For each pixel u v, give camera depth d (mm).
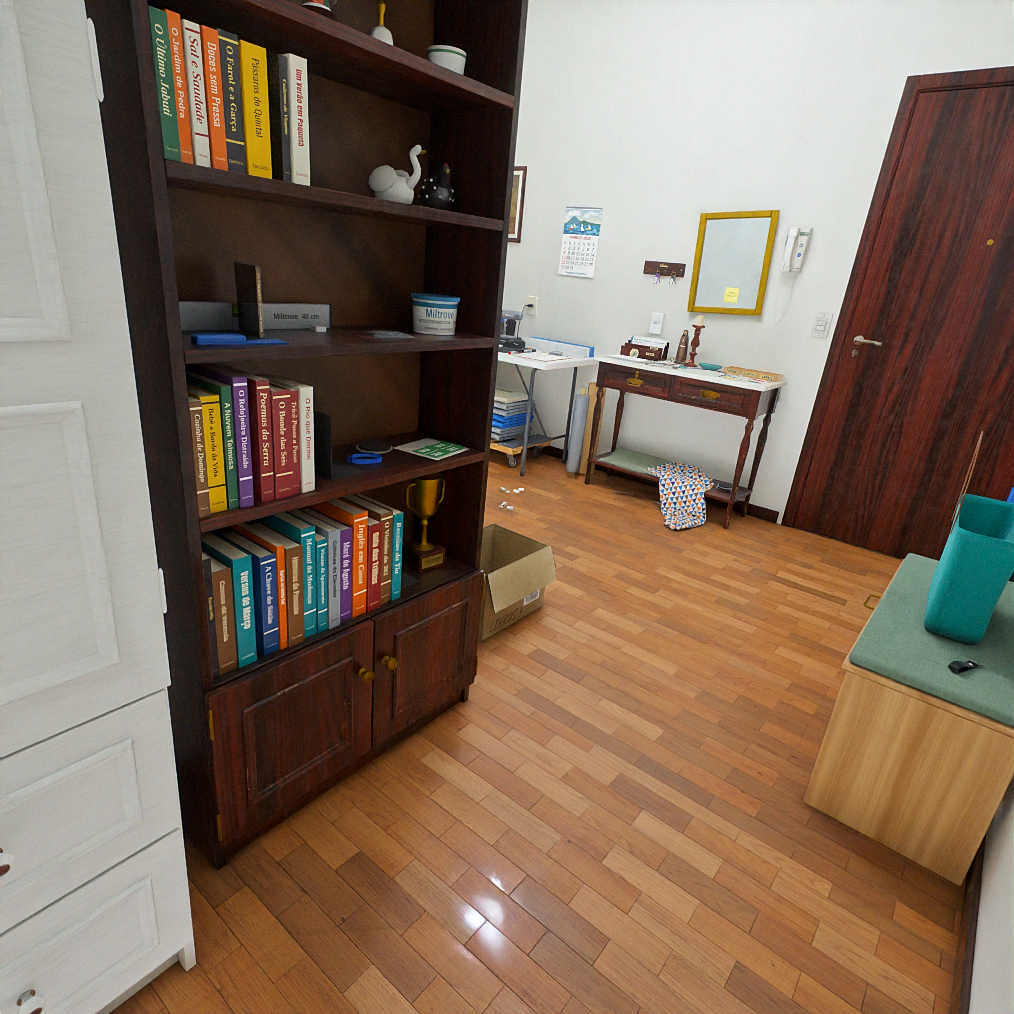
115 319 760
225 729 1256
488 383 1605
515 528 3281
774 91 3243
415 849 1466
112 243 735
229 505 1158
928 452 3183
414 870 1417
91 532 805
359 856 1437
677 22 3451
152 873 1039
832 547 3441
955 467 3129
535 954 1273
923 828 1541
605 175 3885
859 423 3339
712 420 3815
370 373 1615
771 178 3336
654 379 3597
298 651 1364
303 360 1454
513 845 1500
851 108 3065
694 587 2840
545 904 1372
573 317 4243
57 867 904
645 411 4073
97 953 1005
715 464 3866
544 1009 1184
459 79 1254
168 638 1255
